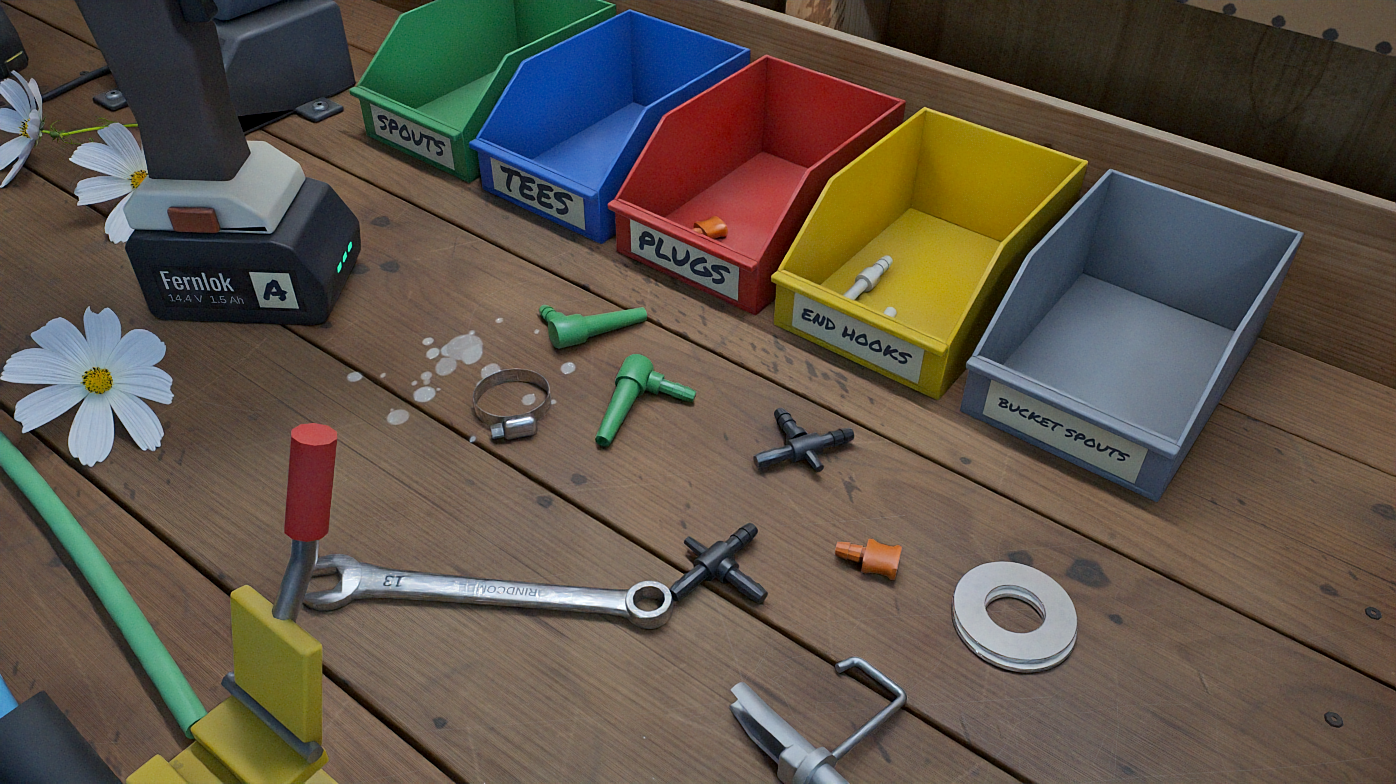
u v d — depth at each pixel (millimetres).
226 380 616
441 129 753
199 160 602
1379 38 544
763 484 561
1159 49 706
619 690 469
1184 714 464
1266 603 508
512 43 907
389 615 497
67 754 269
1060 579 517
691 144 729
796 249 636
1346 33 552
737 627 494
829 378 624
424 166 795
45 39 949
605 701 465
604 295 682
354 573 507
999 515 547
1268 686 475
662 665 479
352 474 563
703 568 507
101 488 561
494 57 897
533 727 455
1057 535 538
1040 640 484
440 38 843
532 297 679
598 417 598
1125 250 670
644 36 820
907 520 544
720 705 464
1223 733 457
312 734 393
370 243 721
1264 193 614
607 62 819
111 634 488
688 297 680
